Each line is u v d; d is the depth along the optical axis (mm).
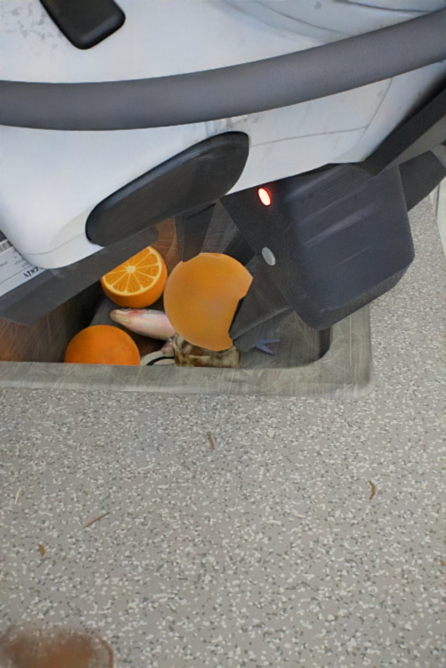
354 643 439
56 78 118
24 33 119
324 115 124
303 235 196
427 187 344
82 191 116
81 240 129
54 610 471
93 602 474
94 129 102
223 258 380
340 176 195
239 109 96
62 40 118
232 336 356
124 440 607
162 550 507
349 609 459
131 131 116
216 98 95
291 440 595
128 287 1077
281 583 479
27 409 649
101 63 117
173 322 381
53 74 118
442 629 444
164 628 455
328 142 134
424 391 639
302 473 563
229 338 378
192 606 468
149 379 671
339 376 660
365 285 211
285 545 505
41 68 118
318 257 200
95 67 117
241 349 376
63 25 117
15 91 103
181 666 433
